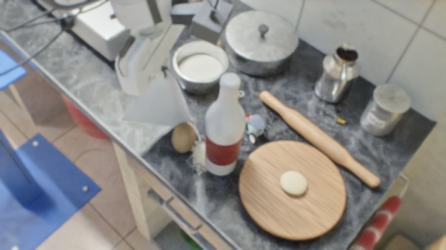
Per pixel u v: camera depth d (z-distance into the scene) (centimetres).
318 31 112.6
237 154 86.4
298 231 80.9
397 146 98.8
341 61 95.6
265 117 101.4
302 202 84.6
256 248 82.0
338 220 86.7
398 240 133.9
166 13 64.0
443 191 116.9
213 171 90.0
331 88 100.9
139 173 107.4
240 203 87.5
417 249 132.3
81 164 185.5
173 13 62.7
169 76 77.3
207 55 108.7
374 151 97.5
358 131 100.7
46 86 185.6
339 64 96.5
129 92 68.0
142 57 65.6
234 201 87.7
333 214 83.5
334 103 105.4
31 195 169.7
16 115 198.8
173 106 88.9
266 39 108.2
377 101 93.0
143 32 68.3
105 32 100.9
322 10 107.4
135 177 120.1
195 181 89.9
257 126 93.7
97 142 192.8
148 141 95.1
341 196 86.0
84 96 101.6
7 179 152.5
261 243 82.7
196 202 87.0
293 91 106.9
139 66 65.3
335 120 102.2
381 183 92.5
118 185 180.6
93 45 107.7
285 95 106.0
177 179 89.9
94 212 172.6
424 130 102.2
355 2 99.1
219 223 84.6
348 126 101.4
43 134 193.5
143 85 67.7
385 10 94.8
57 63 107.4
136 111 86.9
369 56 105.7
